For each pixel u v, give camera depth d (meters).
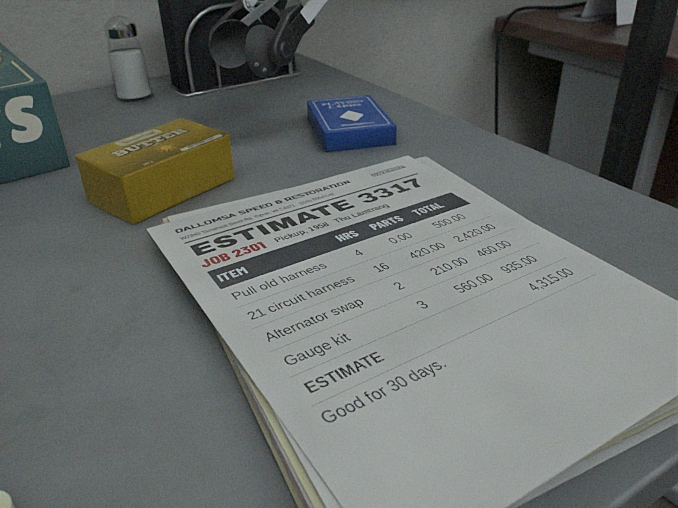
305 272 0.355
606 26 0.946
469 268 0.355
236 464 0.259
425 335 0.305
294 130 0.592
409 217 0.409
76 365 0.313
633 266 0.380
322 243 0.382
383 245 0.379
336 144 0.542
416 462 0.240
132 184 0.424
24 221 0.446
